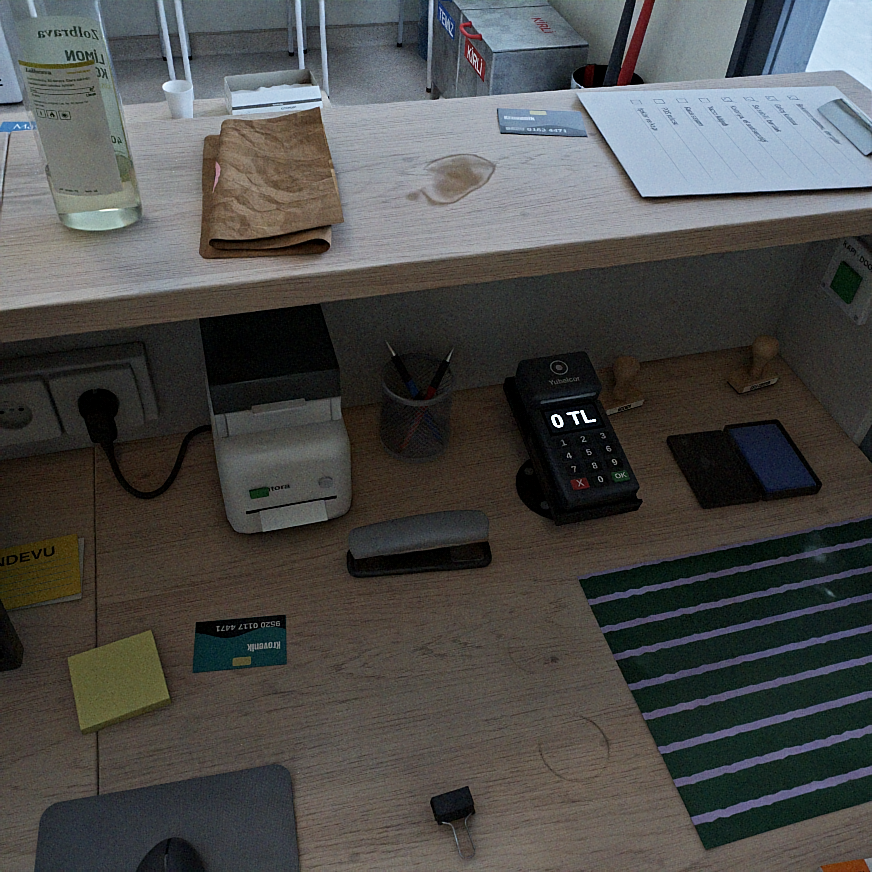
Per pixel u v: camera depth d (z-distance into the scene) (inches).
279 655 32.05
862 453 41.14
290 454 32.61
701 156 32.48
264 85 88.36
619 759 29.95
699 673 32.40
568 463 34.57
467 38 104.80
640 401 42.17
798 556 36.52
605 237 28.54
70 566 34.16
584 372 36.45
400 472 38.79
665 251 29.53
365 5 141.03
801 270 43.43
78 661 31.08
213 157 30.79
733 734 30.77
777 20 76.00
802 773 29.88
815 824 28.72
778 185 31.22
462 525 33.89
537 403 35.77
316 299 26.97
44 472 37.74
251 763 29.20
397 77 136.82
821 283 41.47
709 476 39.42
